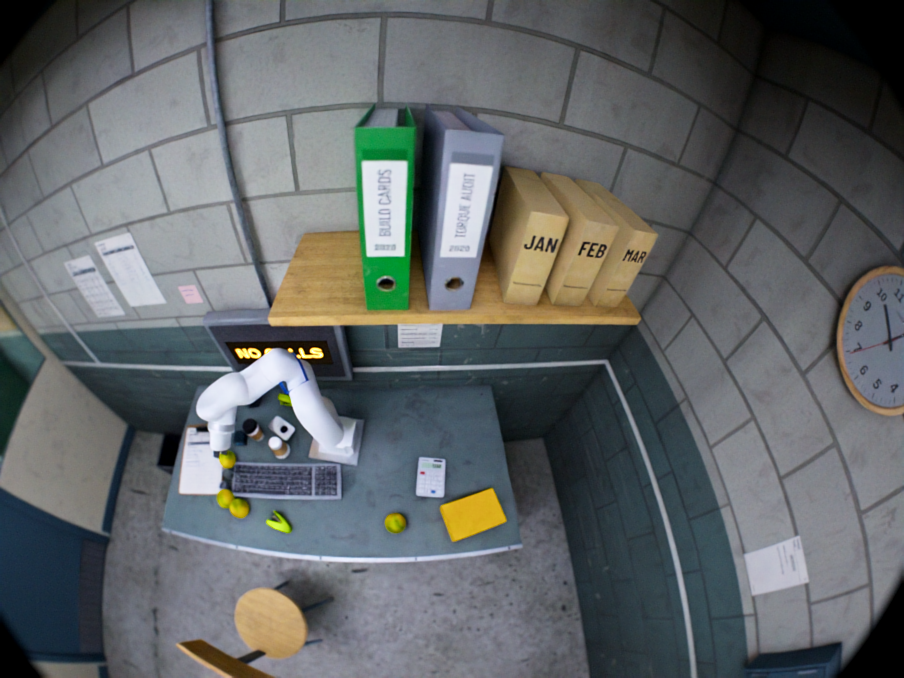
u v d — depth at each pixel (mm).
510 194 562
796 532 316
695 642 469
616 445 1212
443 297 547
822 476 292
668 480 868
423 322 573
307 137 540
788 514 362
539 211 454
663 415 942
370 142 332
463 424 1226
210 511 846
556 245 496
